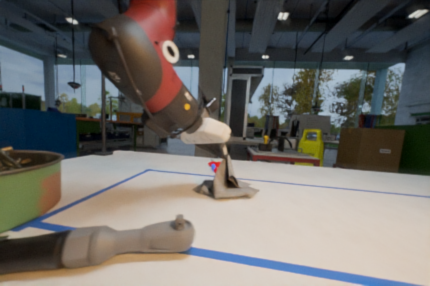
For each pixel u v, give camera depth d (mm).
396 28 7899
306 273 197
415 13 6771
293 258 220
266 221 307
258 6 6682
